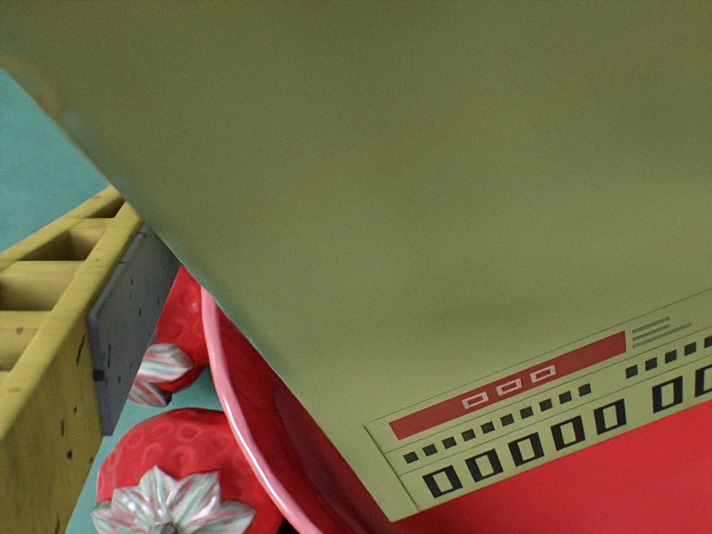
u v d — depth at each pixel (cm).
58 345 11.6
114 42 8.9
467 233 14.2
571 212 14.6
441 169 12.6
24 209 39.0
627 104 12.7
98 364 12.5
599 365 19.6
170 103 9.9
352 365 16.6
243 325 14.4
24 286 13.2
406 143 11.9
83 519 36.7
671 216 15.7
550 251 15.4
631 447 35.7
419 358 17.1
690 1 11.3
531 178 13.5
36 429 10.9
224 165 11.1
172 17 8.9
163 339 32.7
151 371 33.0
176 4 8.8
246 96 10.2
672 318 18.9
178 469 31.5
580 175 13.8
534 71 11.5
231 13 9.1
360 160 11.9
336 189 12.2
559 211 14.5
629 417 22.0
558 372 19.3
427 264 14.6
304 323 14.9
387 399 18.0
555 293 16.7
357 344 16.0
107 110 9.7
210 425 32.4
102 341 12.5
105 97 9.5
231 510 31.3
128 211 14.6
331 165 11.8
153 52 9.2
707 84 12.9
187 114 10.1
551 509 35.4
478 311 16.4
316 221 12.7
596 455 35.7
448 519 35.5
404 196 12.9
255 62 9.8
